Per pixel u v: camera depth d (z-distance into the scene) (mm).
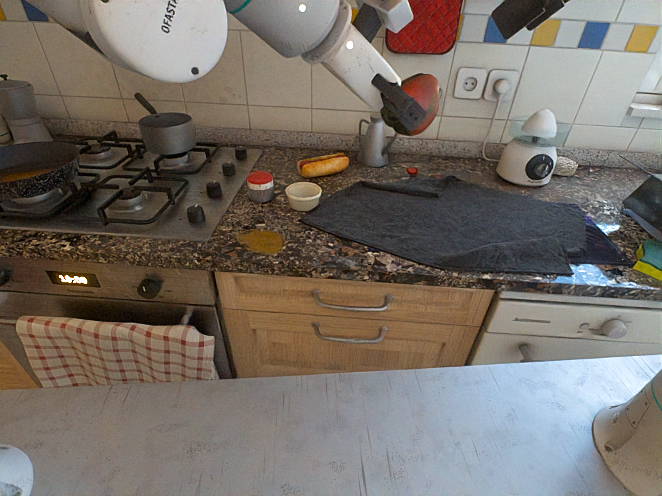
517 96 1060
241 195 902
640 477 455
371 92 421
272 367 960
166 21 277
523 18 347
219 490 448
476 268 690
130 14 263
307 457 484
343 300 798
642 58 982
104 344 778
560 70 1012
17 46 1057
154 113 1020
